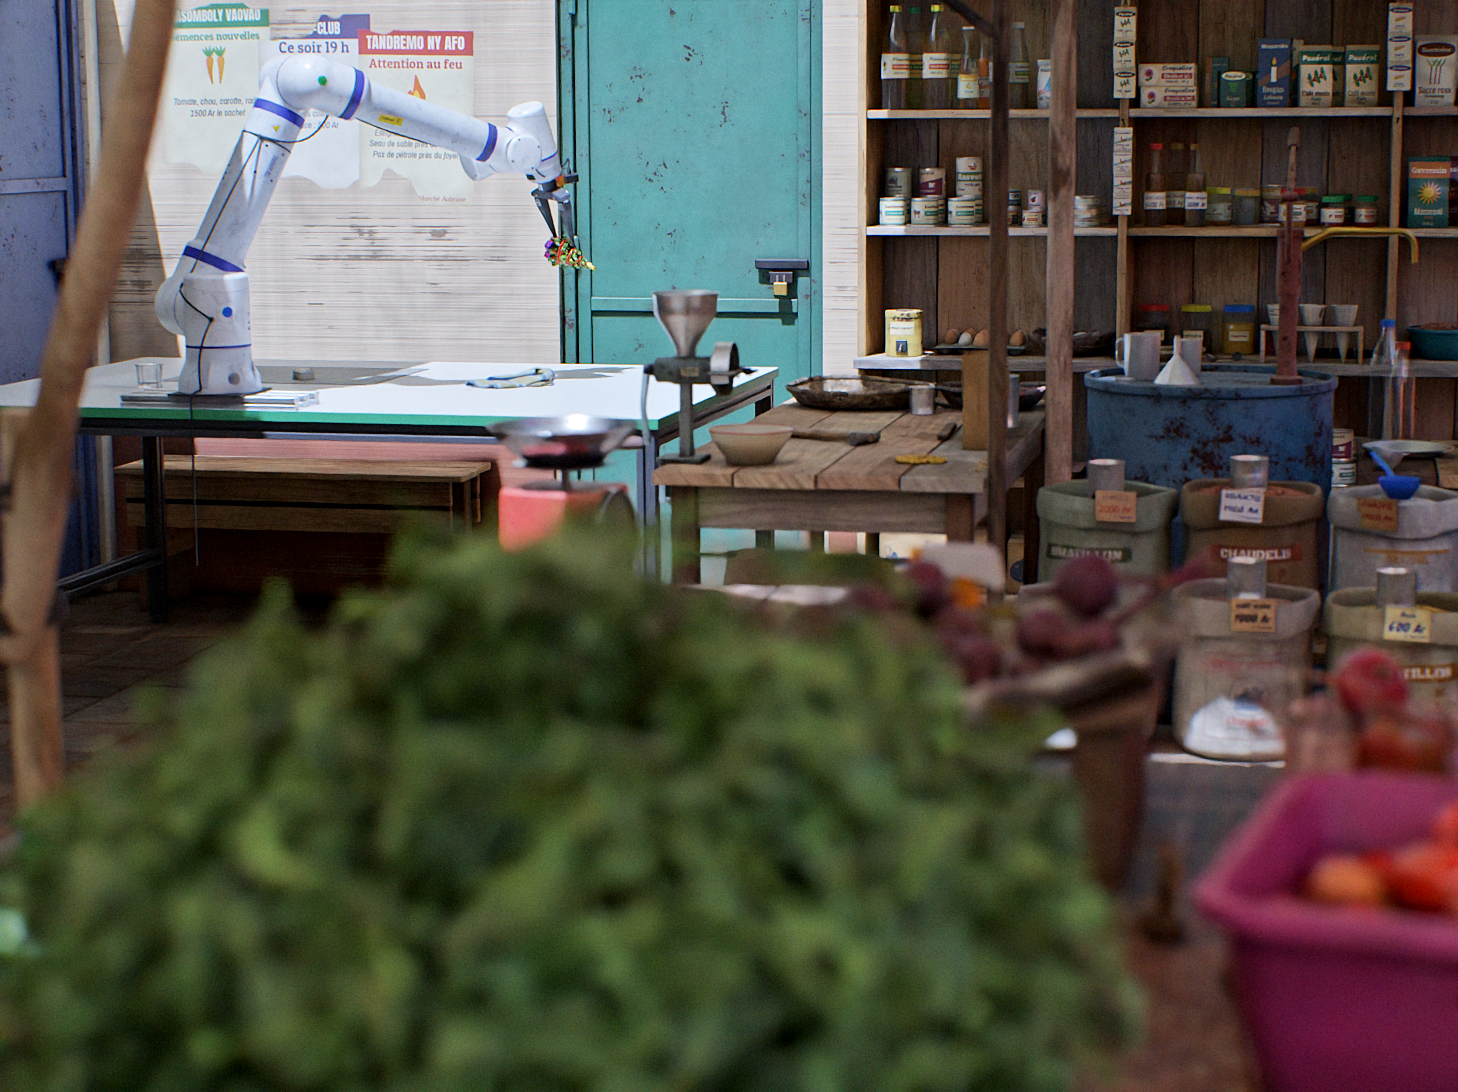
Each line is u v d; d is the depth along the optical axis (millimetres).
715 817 1276
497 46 8076
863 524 5358
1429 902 1717
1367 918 1612
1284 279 6164
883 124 7826
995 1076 1295
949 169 7810
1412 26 7474
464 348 8242
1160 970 2109
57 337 2735
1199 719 5260
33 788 3024
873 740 1340
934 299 7877
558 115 8090
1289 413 6027
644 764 1280
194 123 8316
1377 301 7607
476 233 8178
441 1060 1210
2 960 1790
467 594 1465
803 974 1202
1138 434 6078
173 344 8446
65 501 2865
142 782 1463
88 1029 1334
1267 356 7574
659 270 8135
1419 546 5447
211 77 8281
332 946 1216
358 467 8132
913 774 1351
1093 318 7786
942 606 2589
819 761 1285
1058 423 5910
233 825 1333
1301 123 7578
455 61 8108
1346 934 1607
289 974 1234
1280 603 5325
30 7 8036
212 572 8513
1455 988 1610
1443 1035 1622
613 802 1261
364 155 8214
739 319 8105
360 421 6478
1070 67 5797
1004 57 5115
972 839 1348
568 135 8101
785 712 1273
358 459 8315
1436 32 7463
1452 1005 1614
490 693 1491
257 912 1227
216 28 8254
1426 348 7414
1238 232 7379
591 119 8109
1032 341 7834
